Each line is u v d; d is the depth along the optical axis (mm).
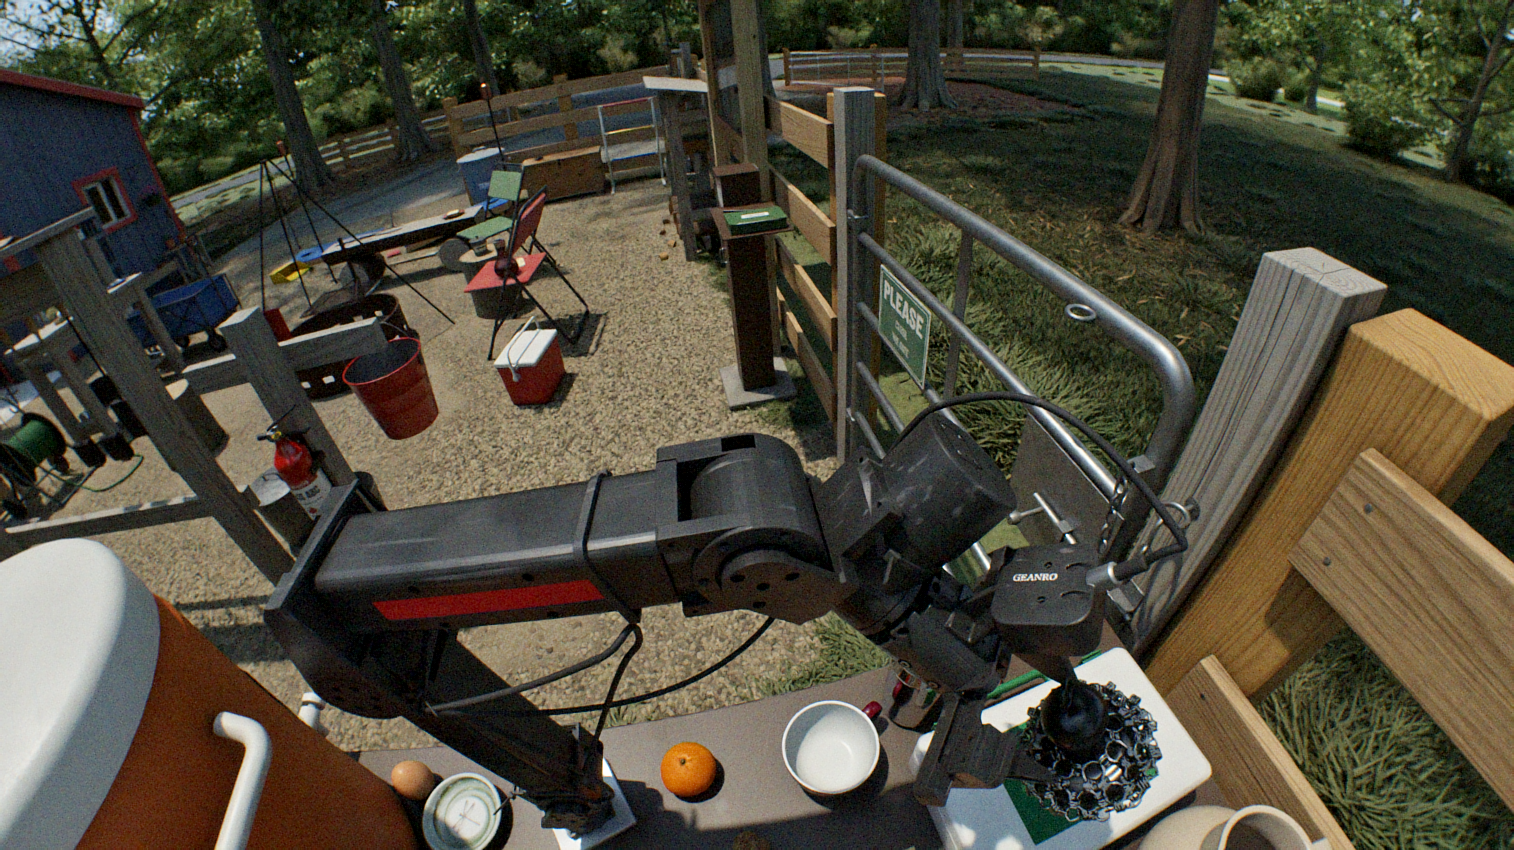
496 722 337
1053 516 795
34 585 218
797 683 1460
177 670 258
